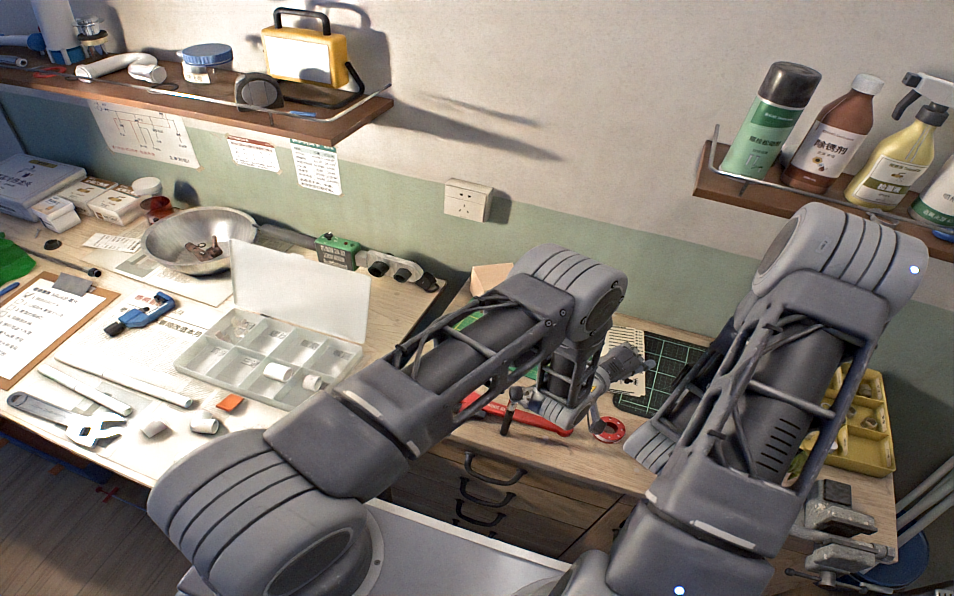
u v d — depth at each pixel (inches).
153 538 53.80
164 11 36.81
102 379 37.20
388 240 48.69
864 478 35.27
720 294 41.05
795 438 13.57
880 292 14.29
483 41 31.79
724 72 28.70
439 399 16.34
